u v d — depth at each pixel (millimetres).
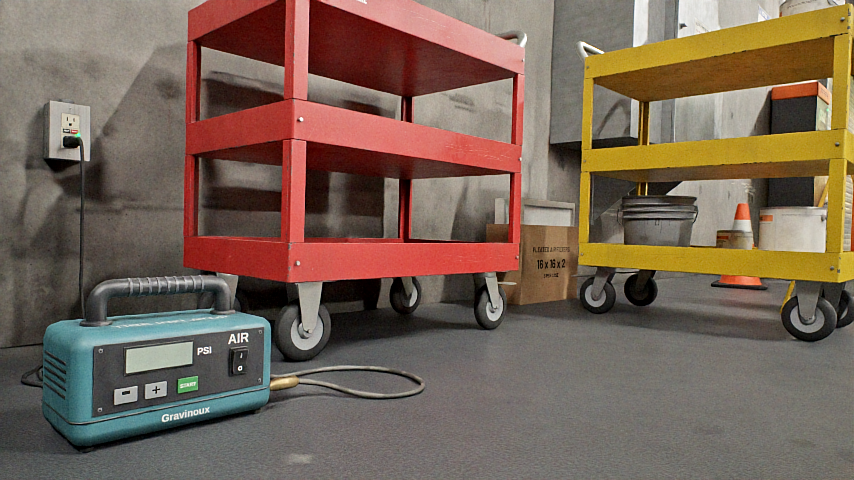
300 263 1105
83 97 1314
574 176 2859
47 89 1264
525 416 866
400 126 1279
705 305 2323
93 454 683
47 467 644
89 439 679
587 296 2011
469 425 819
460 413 872
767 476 672
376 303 1963
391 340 1424
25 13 1231
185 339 753
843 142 1471
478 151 1474
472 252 1471
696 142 1717
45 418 754
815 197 5072
